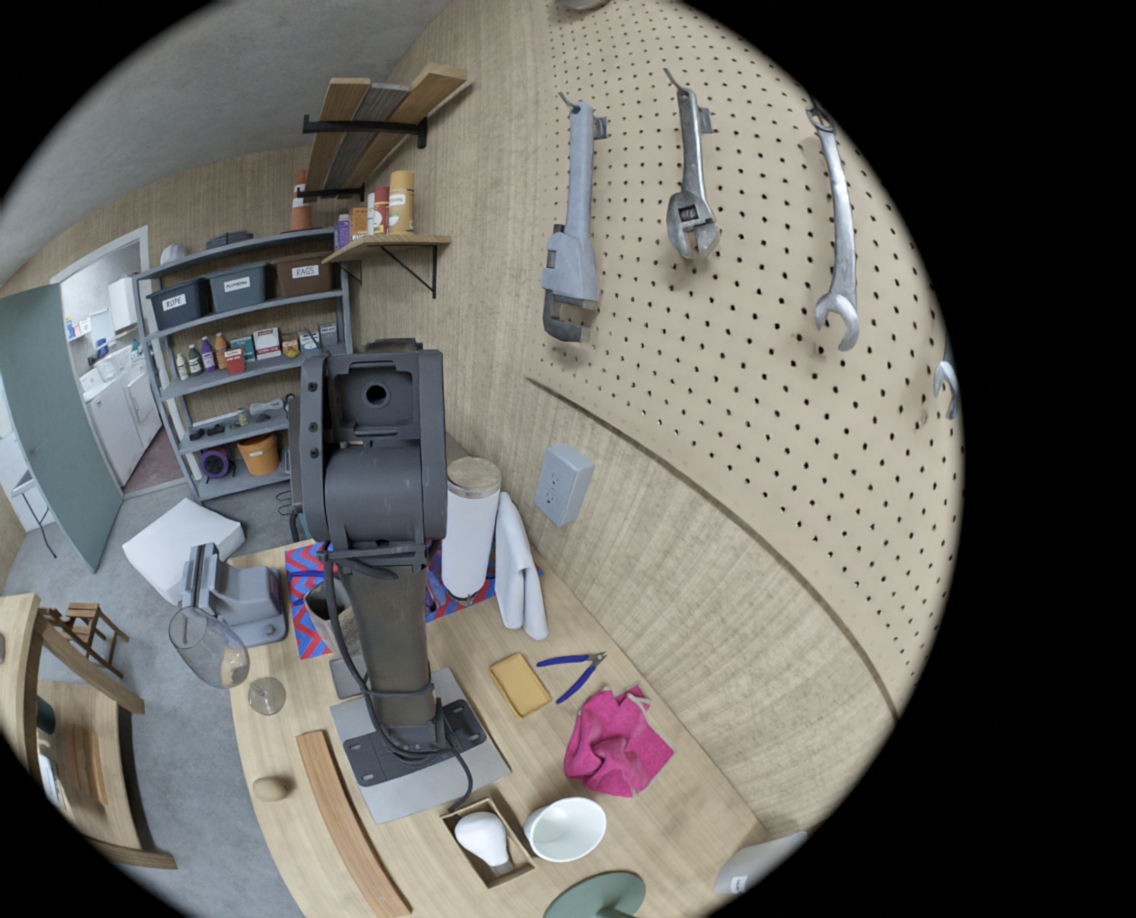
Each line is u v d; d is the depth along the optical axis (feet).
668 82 0.319
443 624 1.689
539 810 0.744
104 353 7.654
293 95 2.157
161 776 1.628
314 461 0.586
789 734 0.411
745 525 0.818
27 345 1.944
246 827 1.565
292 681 1.316
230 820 1.562
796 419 0.547
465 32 0.839
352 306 6.710
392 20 0.852
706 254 0.580
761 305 0.557
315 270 5.316
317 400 0.586
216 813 1.564
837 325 0.327
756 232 0.458
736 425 0.762
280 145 3.917
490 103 1.198
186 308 4.449
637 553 1.356
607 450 1.437
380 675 0.741
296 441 2.982
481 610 1.769
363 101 1.343
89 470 4.706
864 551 0.309
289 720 1.133
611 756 0.876
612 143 0.729
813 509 0.514
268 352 6.340
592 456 1.539
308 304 6.583
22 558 3.180
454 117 1.560
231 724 2.828
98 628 3.154
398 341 1.151
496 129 1.293
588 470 1.523
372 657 0.721
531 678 1.399
